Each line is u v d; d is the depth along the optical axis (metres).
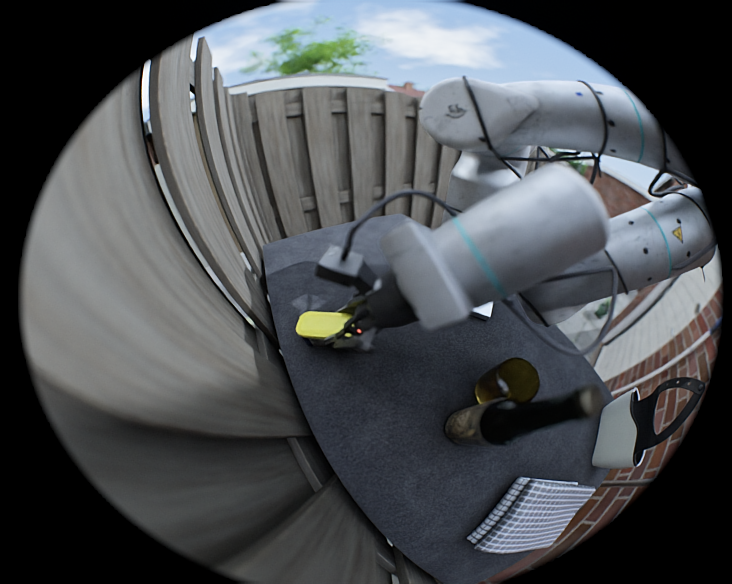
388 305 0.203
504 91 0.065
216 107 0.206
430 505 0.132
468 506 0.118
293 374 0.297
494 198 0.122
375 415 0.250
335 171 0.961
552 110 0.052
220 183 0.286
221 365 0.141
